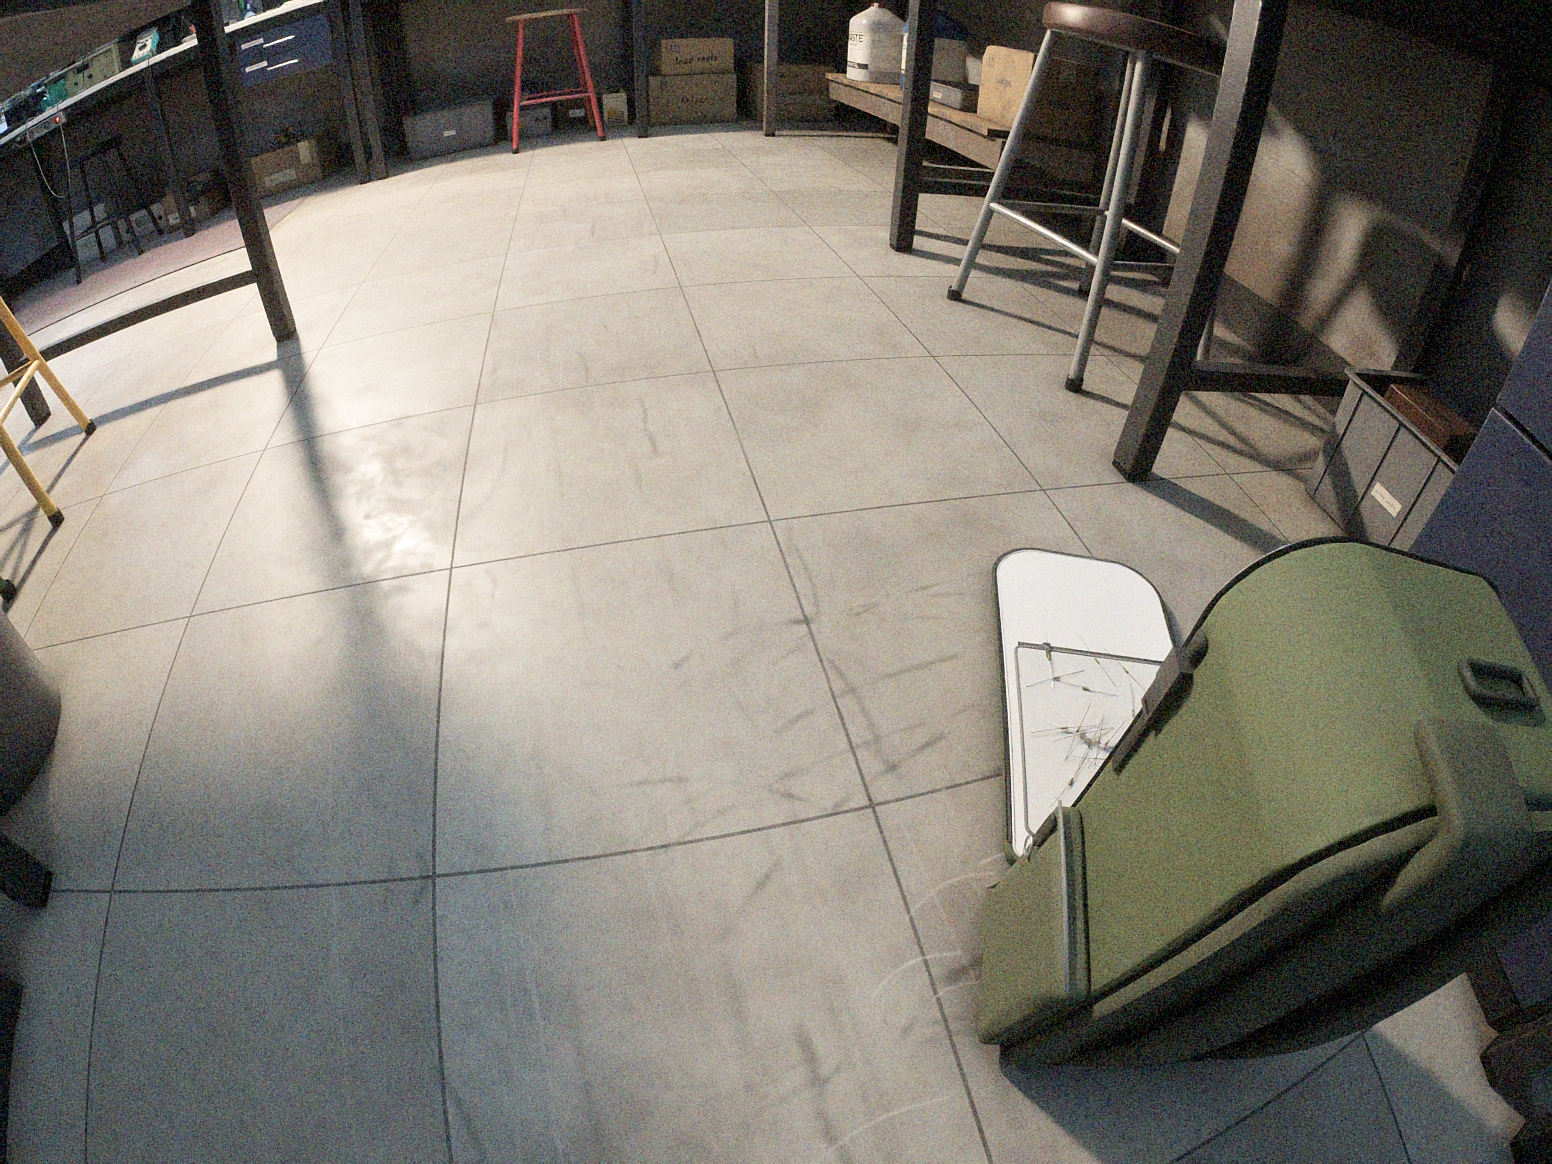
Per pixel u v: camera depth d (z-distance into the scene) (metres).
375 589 0.669
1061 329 1.117
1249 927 0.182
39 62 0.477
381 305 1.192
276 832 0.482
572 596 0.664
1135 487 0.804
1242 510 0.785
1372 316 0.856
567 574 0.684
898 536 0.727
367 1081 0.362
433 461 0.818
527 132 2.456
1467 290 0.646
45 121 1.345
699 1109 0.371
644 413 0.882
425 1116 0.352
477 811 0.510
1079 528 0.745
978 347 1.040
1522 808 0.116
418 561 0.697
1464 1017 0.334
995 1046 0.394
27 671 0.489
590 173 1.861
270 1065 0.356
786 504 0.759
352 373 0.997
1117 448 0.813
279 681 0.586
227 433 0.898
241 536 0.729
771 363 0.976
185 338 1.207
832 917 0.462
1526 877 0.140
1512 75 0.375
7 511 0.801
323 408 0.926
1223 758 0.220
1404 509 0.652
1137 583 0.666
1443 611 0.182
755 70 2.414
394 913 0.448
